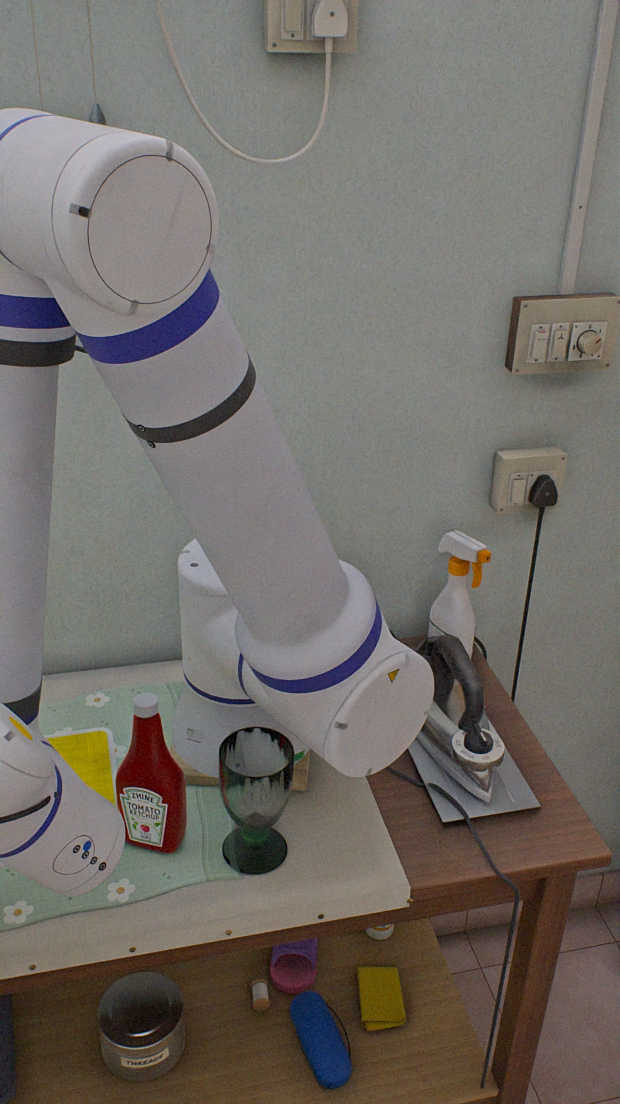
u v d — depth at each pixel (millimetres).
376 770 1104
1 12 1071
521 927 1338
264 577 911
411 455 1466
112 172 625
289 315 1316
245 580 917
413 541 1545
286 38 1117
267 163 1167
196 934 1109
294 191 1237
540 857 1209
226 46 1138
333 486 1462
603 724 1853
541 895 1262
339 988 1633
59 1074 1492
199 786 1286
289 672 990
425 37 1183
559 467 1499
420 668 1078
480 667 1552
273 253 1270
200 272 698
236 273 1272
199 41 1129
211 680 1225
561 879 1249
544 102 1253
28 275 781
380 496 1490
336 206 1258
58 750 1337
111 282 656
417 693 1094
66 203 626
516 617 1672
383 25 1165
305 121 1199
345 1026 1573
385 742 1092
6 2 1068
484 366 1421
